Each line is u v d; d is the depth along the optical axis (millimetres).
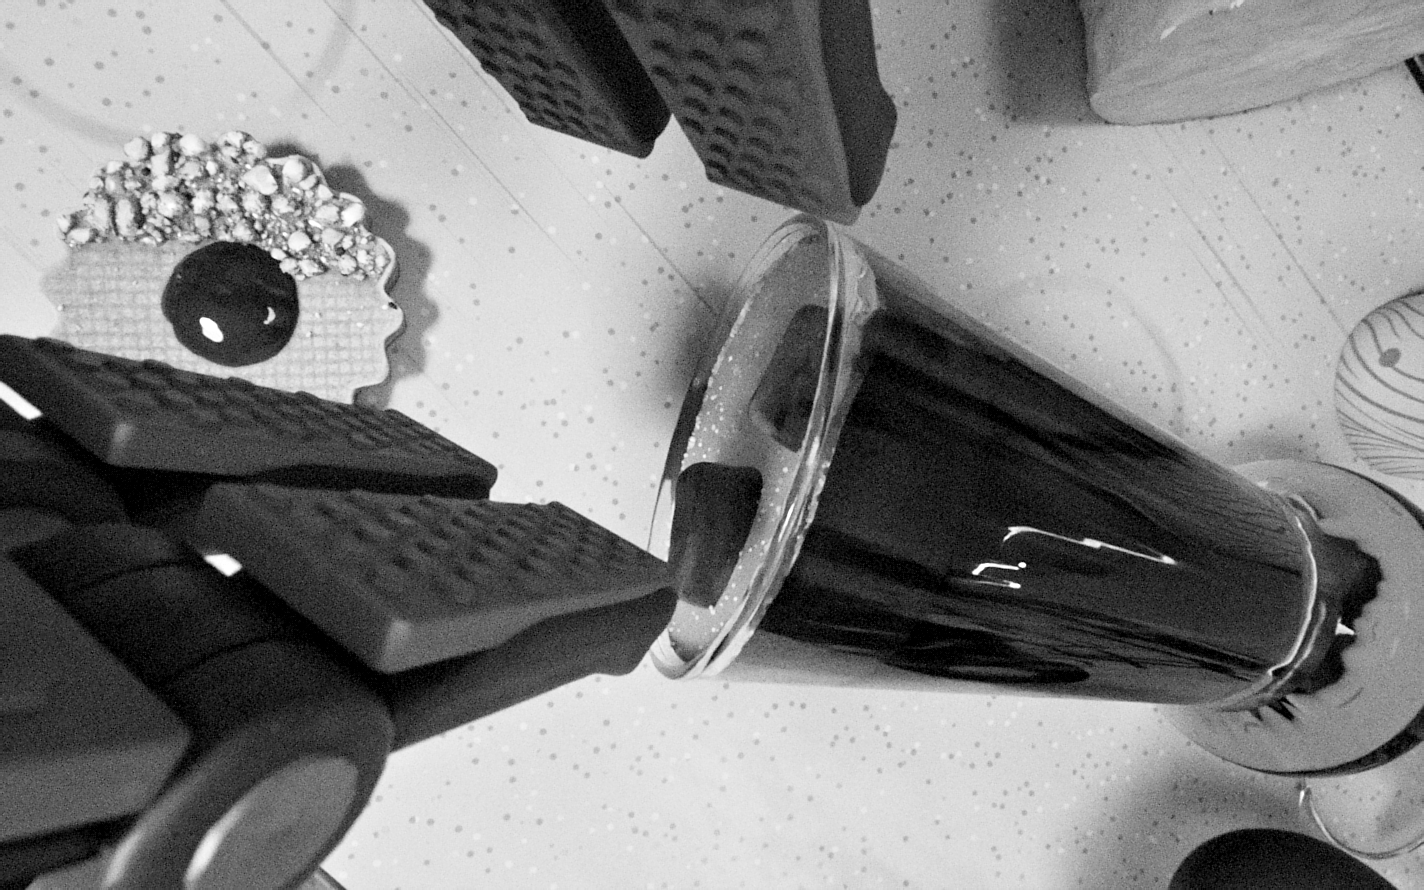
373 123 152
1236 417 199
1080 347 188
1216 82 166
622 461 165
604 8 75
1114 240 189
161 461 56
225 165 139
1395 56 164
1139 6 144
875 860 180
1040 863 190
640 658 79
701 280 167
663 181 165
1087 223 188
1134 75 155
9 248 140
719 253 168
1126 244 190
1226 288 197
